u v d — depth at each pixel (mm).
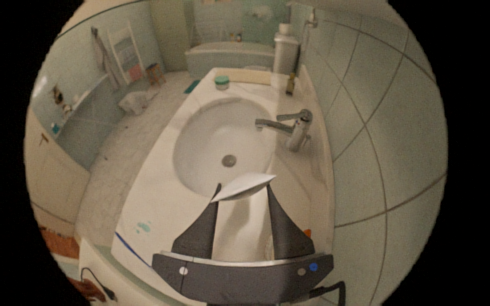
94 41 735
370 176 144
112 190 1164
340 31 206
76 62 653
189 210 318
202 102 558
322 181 281
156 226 289
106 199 1092
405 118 75
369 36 106
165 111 1868
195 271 68
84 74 889
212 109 605
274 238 101
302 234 95
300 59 729
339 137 266
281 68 861
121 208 1058
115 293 110
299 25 695
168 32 1861
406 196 62
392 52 67
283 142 429
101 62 1038
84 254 148
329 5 154
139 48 1715
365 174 157
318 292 50
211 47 2338
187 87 2221
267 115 534
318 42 386
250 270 70
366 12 68
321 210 247
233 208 321
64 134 808
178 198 336
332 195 237
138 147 1506
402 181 75
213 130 672
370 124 156
